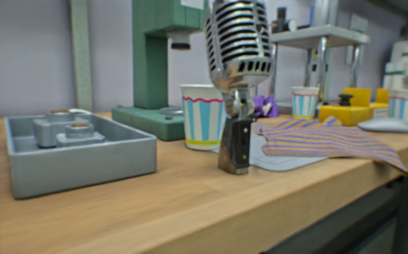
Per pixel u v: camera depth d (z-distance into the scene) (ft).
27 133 1.392
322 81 2.673
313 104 2.452
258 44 0.819
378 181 1.276
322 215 0.967
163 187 0.820
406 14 7.481
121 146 0.848
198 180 0.886
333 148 1.270
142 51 1.977
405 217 2.439
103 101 2.806
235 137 0.922
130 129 1.100
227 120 0.947
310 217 0.913
